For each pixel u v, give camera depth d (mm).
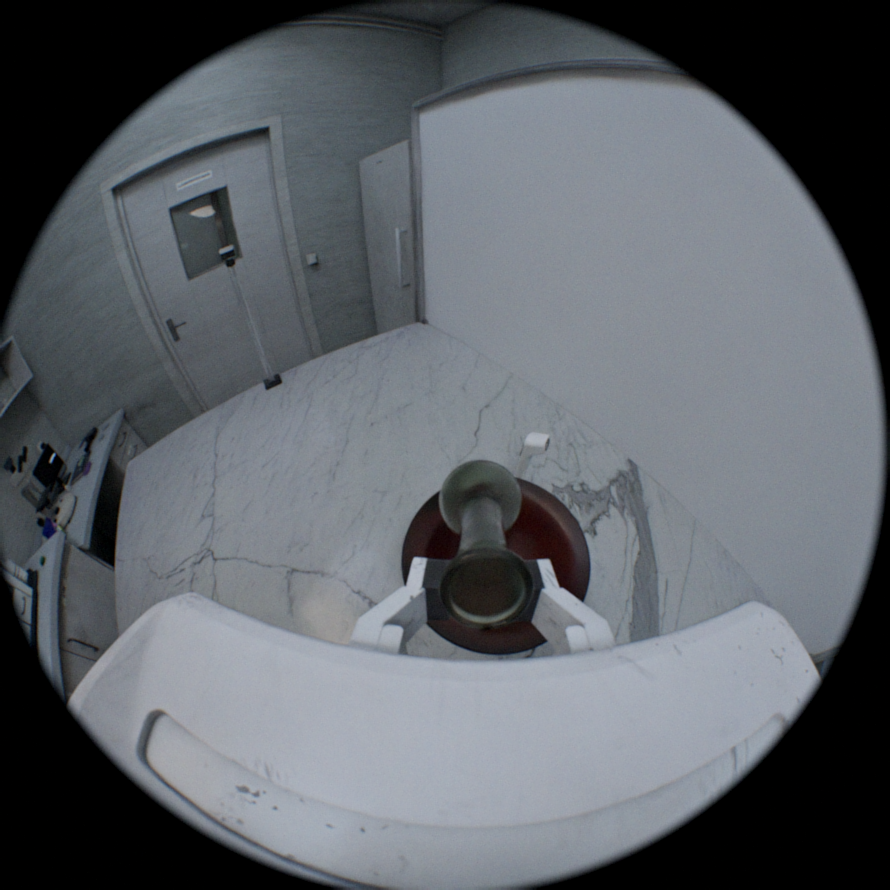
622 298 438
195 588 386
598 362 565
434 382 797
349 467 596
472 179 532
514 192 477
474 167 501
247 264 1246
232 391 1701
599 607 383
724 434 359
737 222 164
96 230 390
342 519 512
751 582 331
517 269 614
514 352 779
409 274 1314
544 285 578
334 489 558
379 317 1877
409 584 85
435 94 365
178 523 478
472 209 600
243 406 757
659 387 459
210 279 1149
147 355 1070
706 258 252
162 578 383
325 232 1353
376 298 1773
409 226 1100
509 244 586
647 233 317
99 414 956
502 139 390
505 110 321
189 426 707
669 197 238
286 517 511
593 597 396
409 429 671
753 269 186
